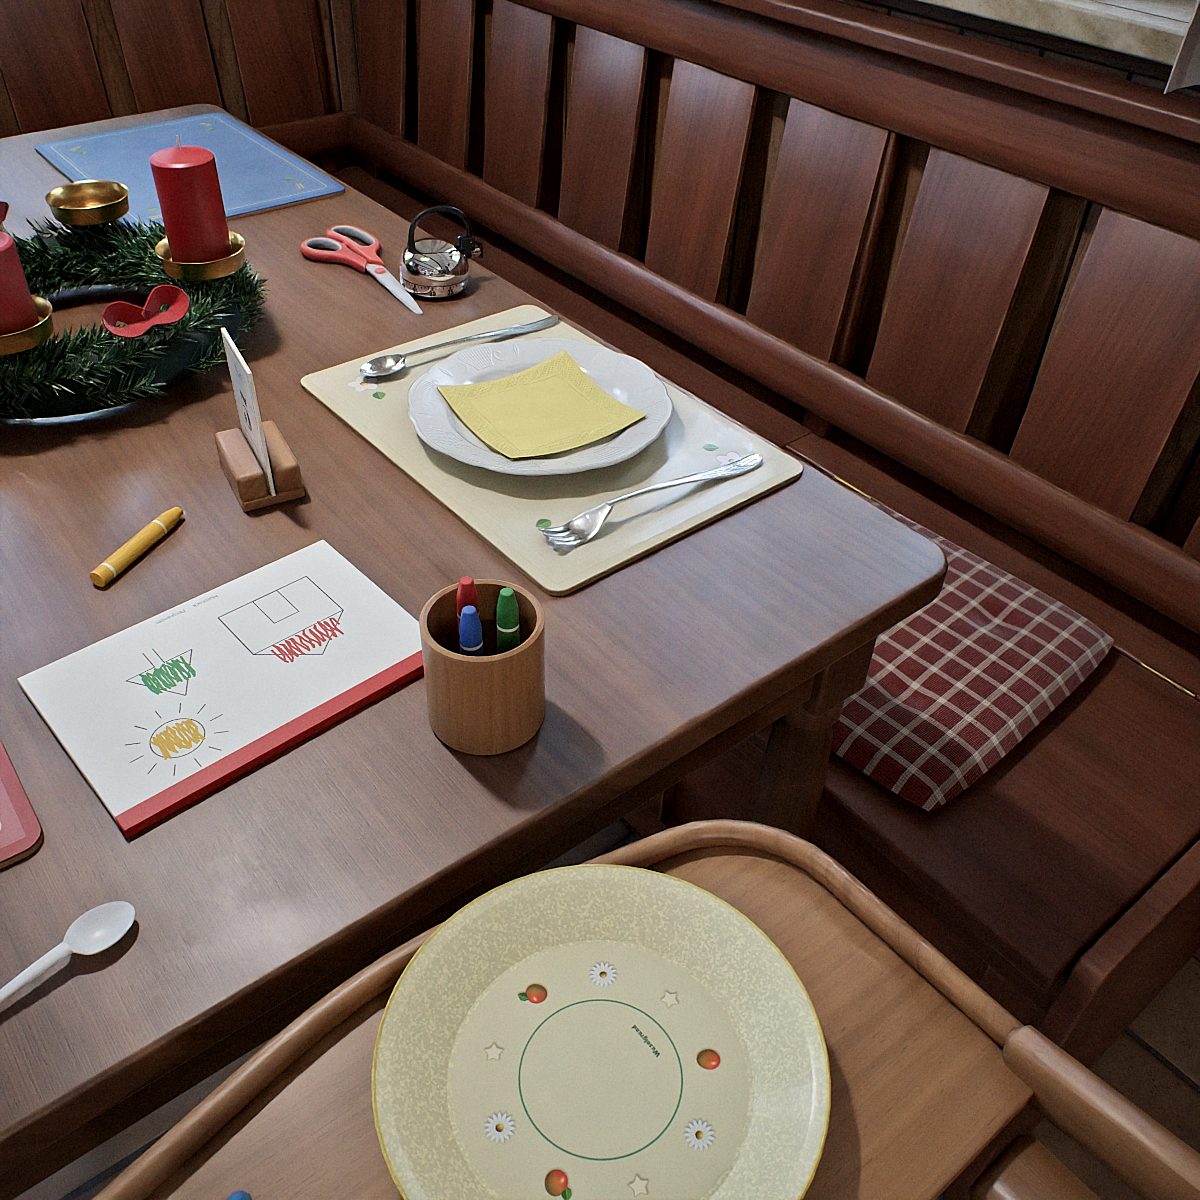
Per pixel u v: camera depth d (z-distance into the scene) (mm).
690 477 807
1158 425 1073
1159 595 1116
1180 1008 1317
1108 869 932
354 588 713
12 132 1822
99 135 1384
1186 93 989
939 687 1048
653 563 753
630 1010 493
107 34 1835
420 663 661
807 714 847
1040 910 899
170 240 894
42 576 722
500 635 595
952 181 1165
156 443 849
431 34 1814
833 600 728
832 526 793
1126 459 1107
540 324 1006
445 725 606
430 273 1034
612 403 886
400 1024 465
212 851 559
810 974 514
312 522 777
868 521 799
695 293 1516
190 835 566
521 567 737
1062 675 1074
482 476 818
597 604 718
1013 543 1287
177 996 497
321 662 659
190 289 910
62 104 1792
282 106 2018
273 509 787
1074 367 1121
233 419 879
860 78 1206
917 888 990
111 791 579
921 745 991
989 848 946
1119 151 1016
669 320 1563
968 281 1186
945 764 978
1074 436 1144
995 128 1103
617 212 1592
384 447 845
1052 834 959
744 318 1464
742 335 1462
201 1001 496
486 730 599
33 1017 487
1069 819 973
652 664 676
